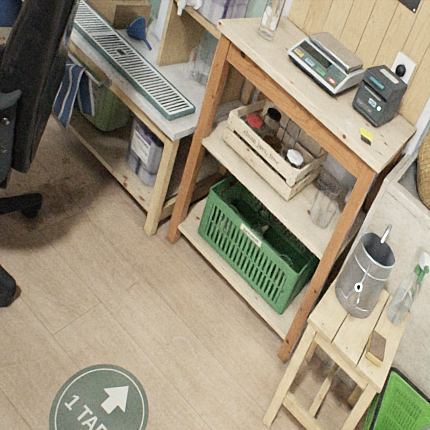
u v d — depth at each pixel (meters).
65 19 1.056
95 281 1.689
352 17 1.885
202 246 1.935
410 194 1.664
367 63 1.901
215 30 1.815
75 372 1.438
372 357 1.424
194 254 2.025
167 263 1.915
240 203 2.243
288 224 1.698
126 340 1.594
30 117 1.139
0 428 1.243
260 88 1.621
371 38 1.869
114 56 1.880
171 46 2.020
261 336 1.902
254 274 1.959
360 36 1.888
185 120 1.831
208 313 1.846
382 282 1.500
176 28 1.992
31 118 1.141
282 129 2.044
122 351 1.560
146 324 1.674
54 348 1.455
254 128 2.019
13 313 1.465
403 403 1.711
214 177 2.292
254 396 1.696
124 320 1.641
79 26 1.866
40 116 1.191
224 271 1.901
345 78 1.660
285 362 1.862
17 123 1.137
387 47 1.849
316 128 1.558
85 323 1.562
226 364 1.728
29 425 1.281
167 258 1.933
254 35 1.669
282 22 1.940
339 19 1.911
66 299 1.586
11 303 1.483
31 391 1.340
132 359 1.558
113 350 1.547
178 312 1.778
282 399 1.572
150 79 1.871
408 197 1.639
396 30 1.817
